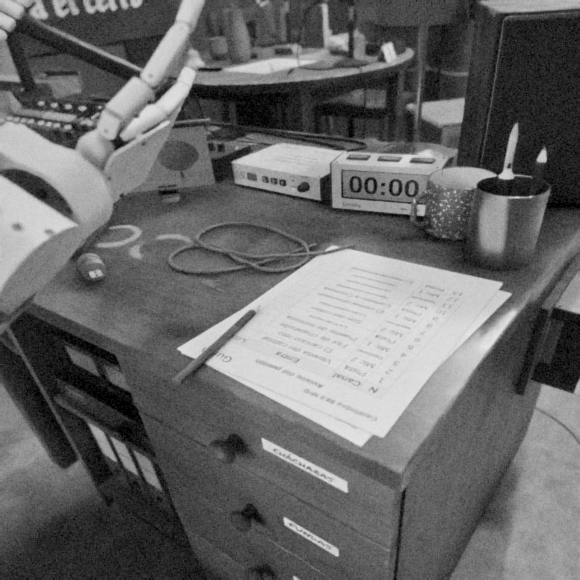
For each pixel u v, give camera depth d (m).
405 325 0.523
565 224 0.693
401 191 0.729
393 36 3.117
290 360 0.487
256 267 0.638
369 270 0.623
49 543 1.131
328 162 0.849
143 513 1.082
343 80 1.752
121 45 2.604
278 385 0.459
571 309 0.738
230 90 1.751
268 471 0.552
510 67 0.629
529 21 0.596
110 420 0.875
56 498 1.229
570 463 1.215
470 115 0.779
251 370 0.479
